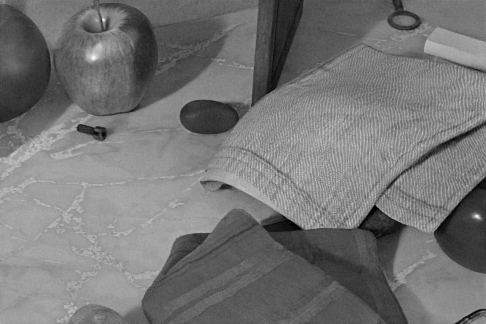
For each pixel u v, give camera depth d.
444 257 0.732
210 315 0.645
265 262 0.669
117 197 0.776
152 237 0.748
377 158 0.702
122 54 0.792
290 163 0.719
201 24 0.929
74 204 0.772
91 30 0.813
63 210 0.768
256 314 0.645
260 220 0.759
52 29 0.991
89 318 0.632
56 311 0.702
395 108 0.718
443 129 0.705
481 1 0.950
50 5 0.975
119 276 0.723
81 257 0.736
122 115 0.841
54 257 0.736
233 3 1.032
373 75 0.768
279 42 0.830
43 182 0.788
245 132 0.752
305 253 0.712
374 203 0.705
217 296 0.652
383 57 0.789
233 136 0.764
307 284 0.657
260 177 0.724
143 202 0.773
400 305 0.686
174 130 0.828
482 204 0.674
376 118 0.711
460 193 0.681
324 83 0.774
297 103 0.737
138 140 0.820
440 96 0.729
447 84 0.736
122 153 0.810
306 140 0.717
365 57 0.796
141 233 0.751
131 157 0.806
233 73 0.877
